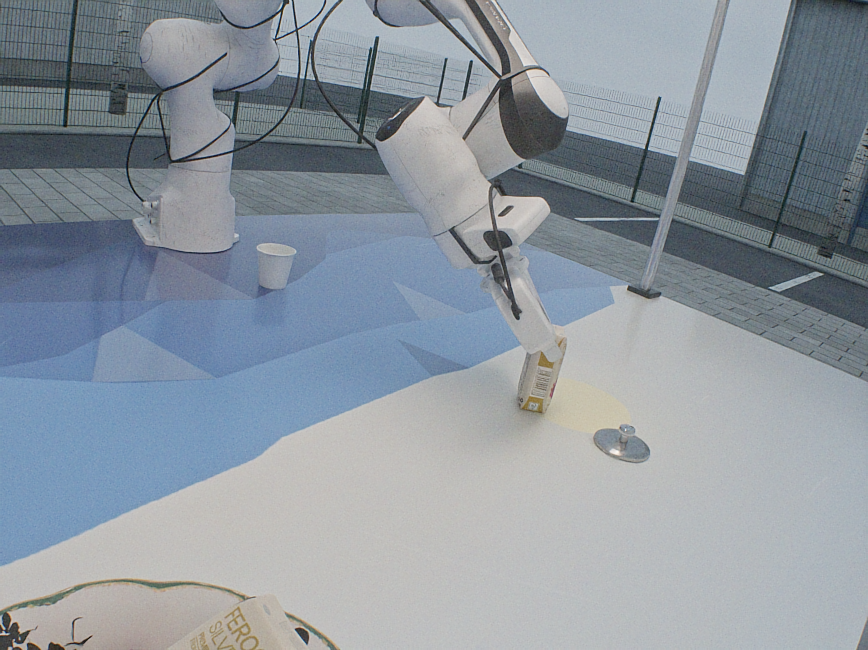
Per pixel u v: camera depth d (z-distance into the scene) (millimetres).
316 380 738
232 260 1085
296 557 464
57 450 512
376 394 735
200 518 480
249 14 927
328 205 5896
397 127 643
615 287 1436
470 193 664
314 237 1329
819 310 6043
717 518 619
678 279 5923
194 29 949
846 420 941
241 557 451
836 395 1044
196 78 973
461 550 509
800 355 1231
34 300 775
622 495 631
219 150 1054
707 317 1356
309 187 6563
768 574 541
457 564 493
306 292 1008
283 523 497
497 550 518
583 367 939
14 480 462
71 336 708
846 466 783
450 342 930
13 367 615
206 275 991
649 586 505
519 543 531
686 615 477
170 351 729
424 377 803
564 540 546
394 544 501
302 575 448
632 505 617
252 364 742
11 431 518
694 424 824
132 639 319
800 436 849
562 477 643
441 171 648
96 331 734
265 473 553
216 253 1104
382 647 400
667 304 1389
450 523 540
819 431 879
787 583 532
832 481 736
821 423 909
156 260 1010
